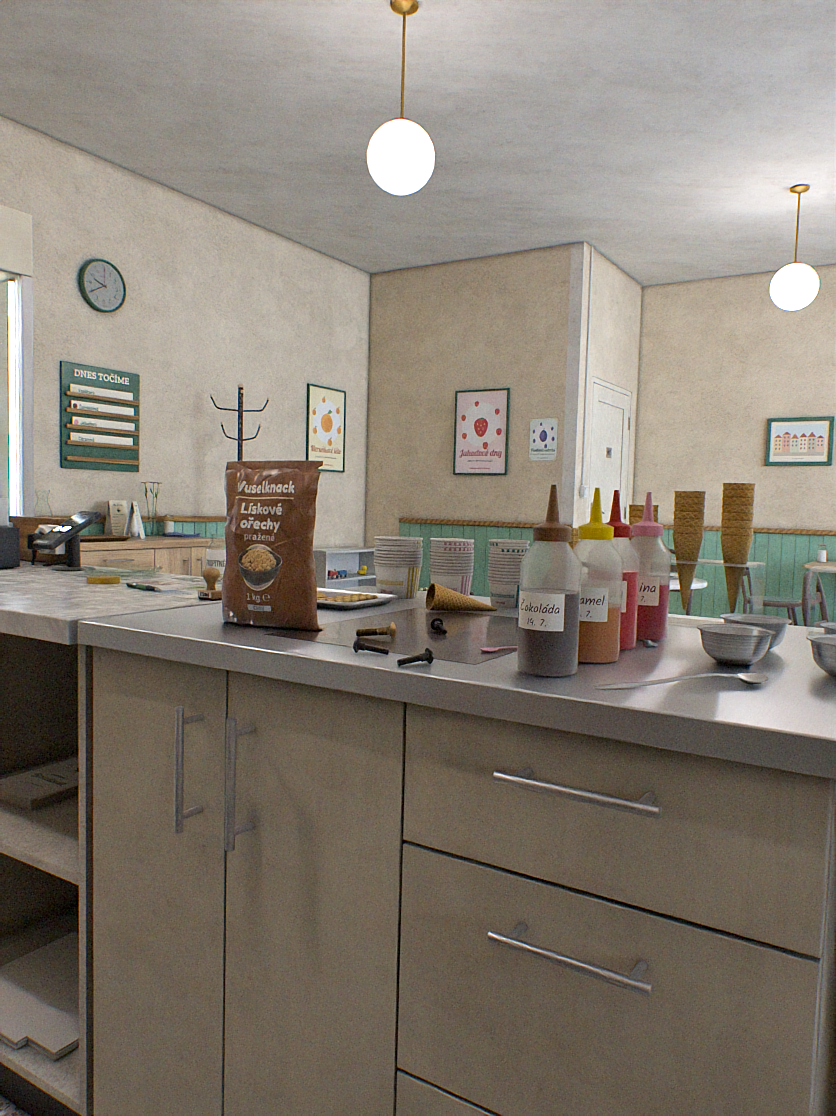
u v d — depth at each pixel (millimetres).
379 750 957
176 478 5029
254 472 1191
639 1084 808
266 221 5393
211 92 3695
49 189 4215
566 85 3550
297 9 3052
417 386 6388
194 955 1141
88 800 1267
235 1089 1110
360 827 977
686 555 1319
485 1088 902
